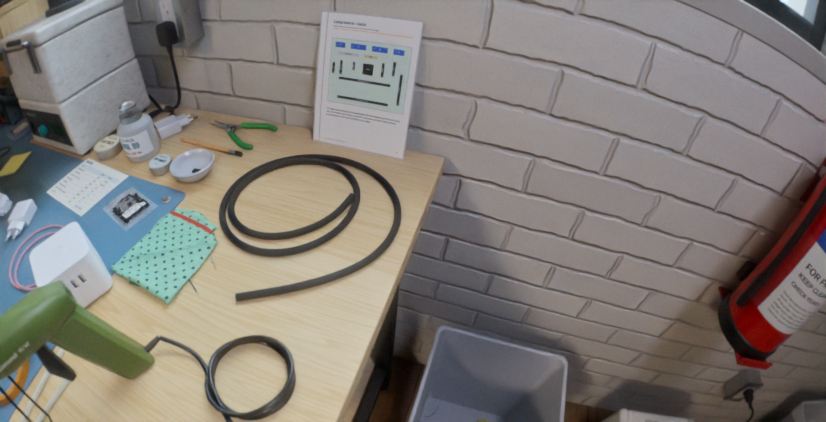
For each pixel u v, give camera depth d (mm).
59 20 405
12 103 629
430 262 808
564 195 589
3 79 761
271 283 398
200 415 286
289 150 581
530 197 615
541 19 422
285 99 633
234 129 612
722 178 462
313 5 499
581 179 559
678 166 481
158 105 674
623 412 734
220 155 566
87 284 336
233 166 546
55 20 399
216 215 468
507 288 788
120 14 522
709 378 790
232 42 580
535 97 497
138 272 380
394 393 1084
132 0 563
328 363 337
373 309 384
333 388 320
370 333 363
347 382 325
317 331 361
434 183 540
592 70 443
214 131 618
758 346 445
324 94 561
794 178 400
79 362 299
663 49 387
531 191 606
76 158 551
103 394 281
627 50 407
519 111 520
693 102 413
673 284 630
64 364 231
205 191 502
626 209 564
